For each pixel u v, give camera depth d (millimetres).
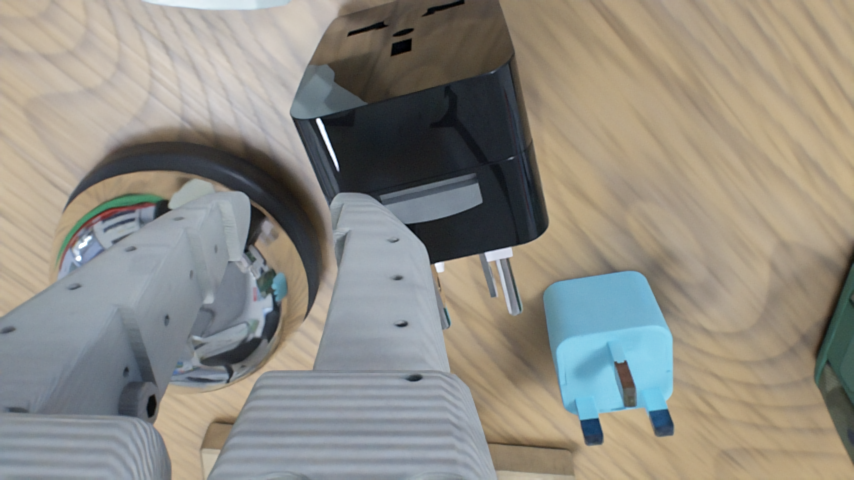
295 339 250
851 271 220
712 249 226
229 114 201
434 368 69
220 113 201
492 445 278
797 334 246
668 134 203
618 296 220
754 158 207
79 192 202
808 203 216
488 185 128
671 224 221
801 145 205
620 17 184
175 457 288
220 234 107
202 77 195
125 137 205
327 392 51
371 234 95
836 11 182
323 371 55
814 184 212
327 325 76
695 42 188
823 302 238
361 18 171
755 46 188
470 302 240
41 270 234
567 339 209
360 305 79
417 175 127
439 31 140
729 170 210
